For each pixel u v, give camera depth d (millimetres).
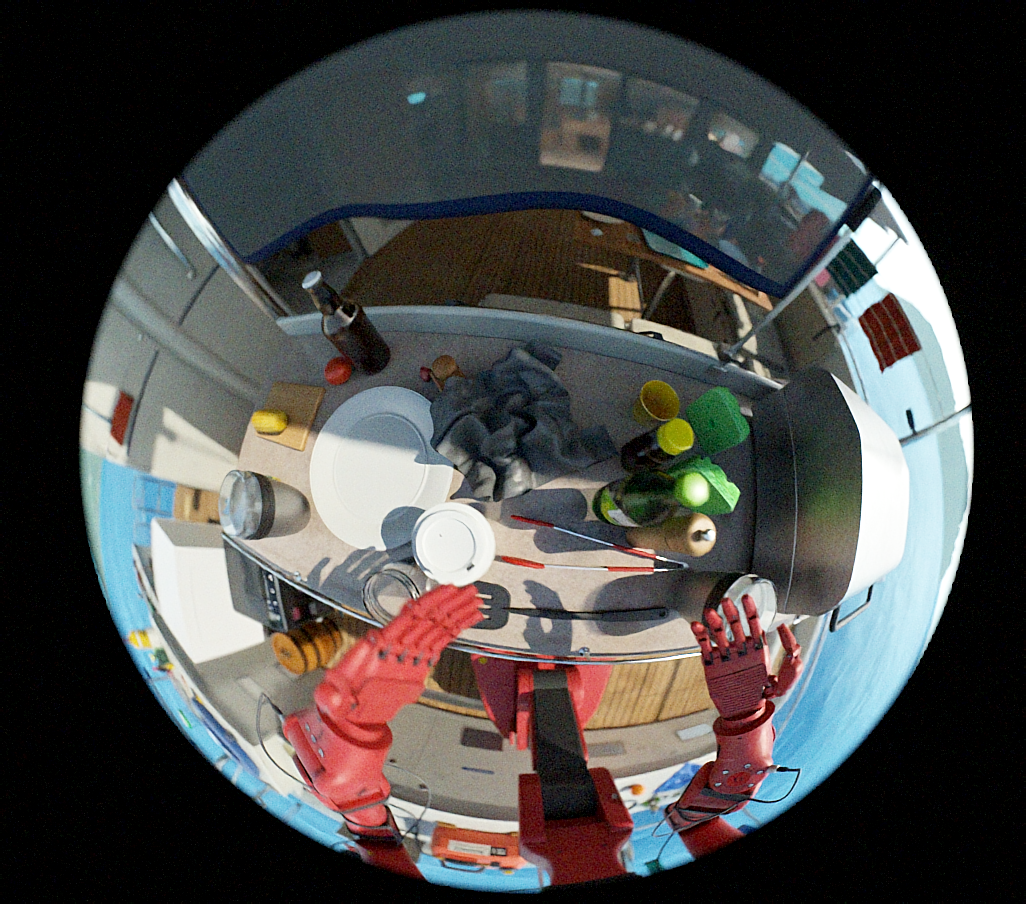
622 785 474
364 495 390
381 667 140
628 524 283
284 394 425
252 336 956
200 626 364
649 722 946
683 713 947
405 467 404
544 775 272
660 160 148
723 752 95
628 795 438
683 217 202
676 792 397
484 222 1881
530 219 1906
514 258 1726
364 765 80
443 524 269
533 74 63
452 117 107
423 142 132
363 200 220
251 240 194
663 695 1003
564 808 171
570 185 215
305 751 65
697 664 1051
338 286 1669
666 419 379
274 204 161
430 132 121
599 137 143
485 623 349
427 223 1897
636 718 962
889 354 341
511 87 79
